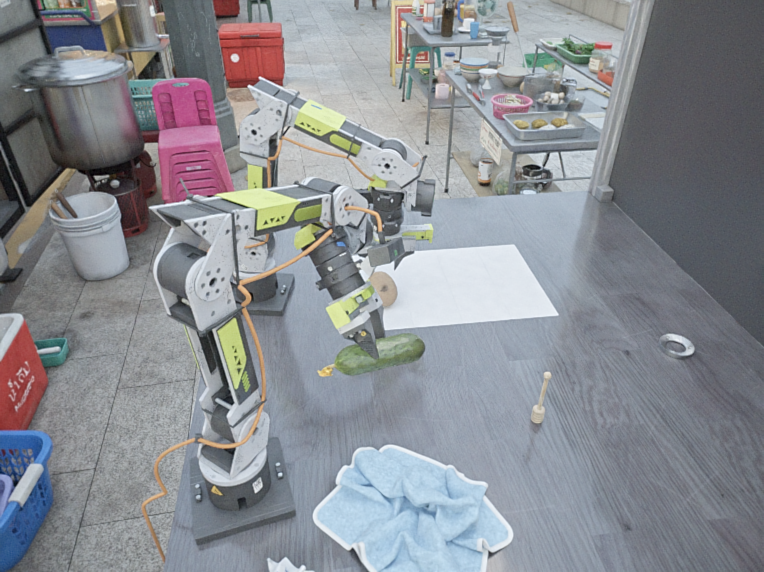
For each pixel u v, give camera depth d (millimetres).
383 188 1031
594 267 1355
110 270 2848
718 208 1212
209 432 790
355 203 804
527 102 2626
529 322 1181
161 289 627
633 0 1397
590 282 1303
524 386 1028
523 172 2906
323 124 967
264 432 792
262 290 1200
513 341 1131
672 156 1354
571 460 894
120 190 3079
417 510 818
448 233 1490
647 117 1442
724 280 1210
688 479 865
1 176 2707
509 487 853
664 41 1351
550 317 1195
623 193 1581
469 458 897
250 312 1196
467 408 984
